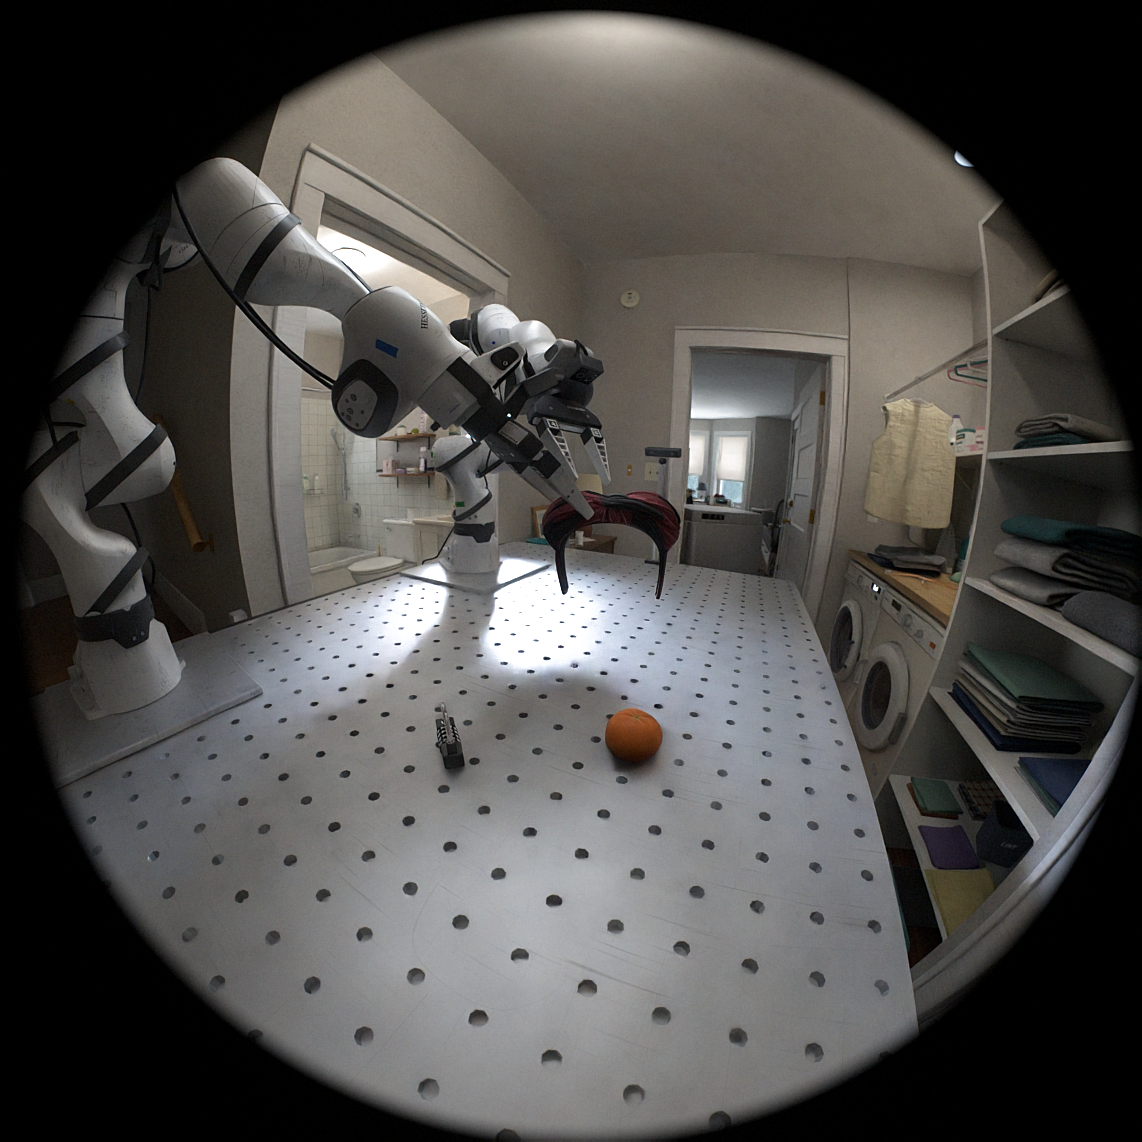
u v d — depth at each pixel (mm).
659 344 2089
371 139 649
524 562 1204
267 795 272
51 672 666
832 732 422
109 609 280
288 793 282
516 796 334
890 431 1341
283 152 472
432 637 668
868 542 1870
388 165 743
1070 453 366
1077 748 436
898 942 157
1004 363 554
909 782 864
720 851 271
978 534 694
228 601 856
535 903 225
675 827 301
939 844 619
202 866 179
